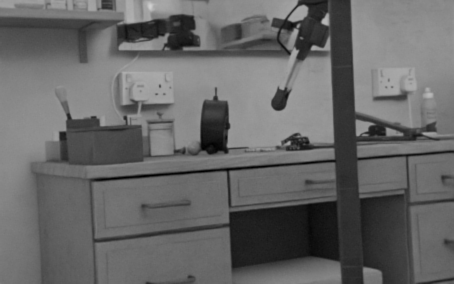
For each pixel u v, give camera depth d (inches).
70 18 72.82
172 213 64.19
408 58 99.84
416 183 76.08
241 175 67.23
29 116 77.74
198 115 86.26
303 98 92.63
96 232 61.30
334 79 52.31
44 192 74.78
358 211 52.47
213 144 72.17
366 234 82.15
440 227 77.44
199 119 86.32
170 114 84.71
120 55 82.06
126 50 80.94
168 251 64.04
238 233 87.50
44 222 75.44
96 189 61.26
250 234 88.21
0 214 76.53
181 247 64.58
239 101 88.64
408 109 99.91
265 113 90.23
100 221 61.42
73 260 67.01
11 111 76.95
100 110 81.07
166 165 63.81
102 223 61.50
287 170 69.39
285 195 69.30
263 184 68.18
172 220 64.19
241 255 87.69
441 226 77.50
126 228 62.42
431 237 76.93
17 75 77.21
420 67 100.75
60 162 72.58
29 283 77.86
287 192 69.40
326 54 94.10
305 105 92.77
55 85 78.92
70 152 66.07
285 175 69.22
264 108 90.17
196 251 65.22
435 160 77.21
